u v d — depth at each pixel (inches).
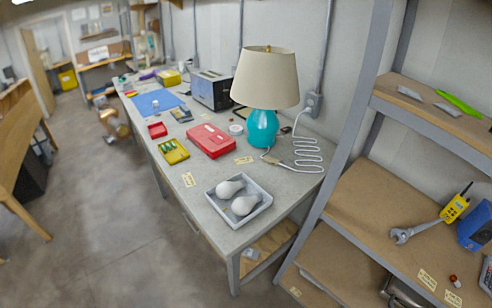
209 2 44.72
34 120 60.09
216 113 41.69
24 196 52.57
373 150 28.21
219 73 41.98
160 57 89.82
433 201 21.00
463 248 14.13
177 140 32.34
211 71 44.16
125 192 66.46
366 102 13.17
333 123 32.88
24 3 65.49
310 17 27.32
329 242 33.29
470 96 13.68
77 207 57.78
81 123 109.77
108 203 61.43
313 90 33.52
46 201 57.06
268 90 23.78
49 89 130.08
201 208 22.44
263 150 31.71
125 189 67.64
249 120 30.77
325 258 30.69
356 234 18.48
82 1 95.08
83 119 114.45
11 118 40.68
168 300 38.72
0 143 32.10
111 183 69.41
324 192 20.25
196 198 23.61
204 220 21.12
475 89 12.90
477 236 12.52
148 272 44.11
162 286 41.54
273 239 47.80
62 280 35.85
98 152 85.03
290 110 39.88
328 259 30.47
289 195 24.33
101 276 40.29
